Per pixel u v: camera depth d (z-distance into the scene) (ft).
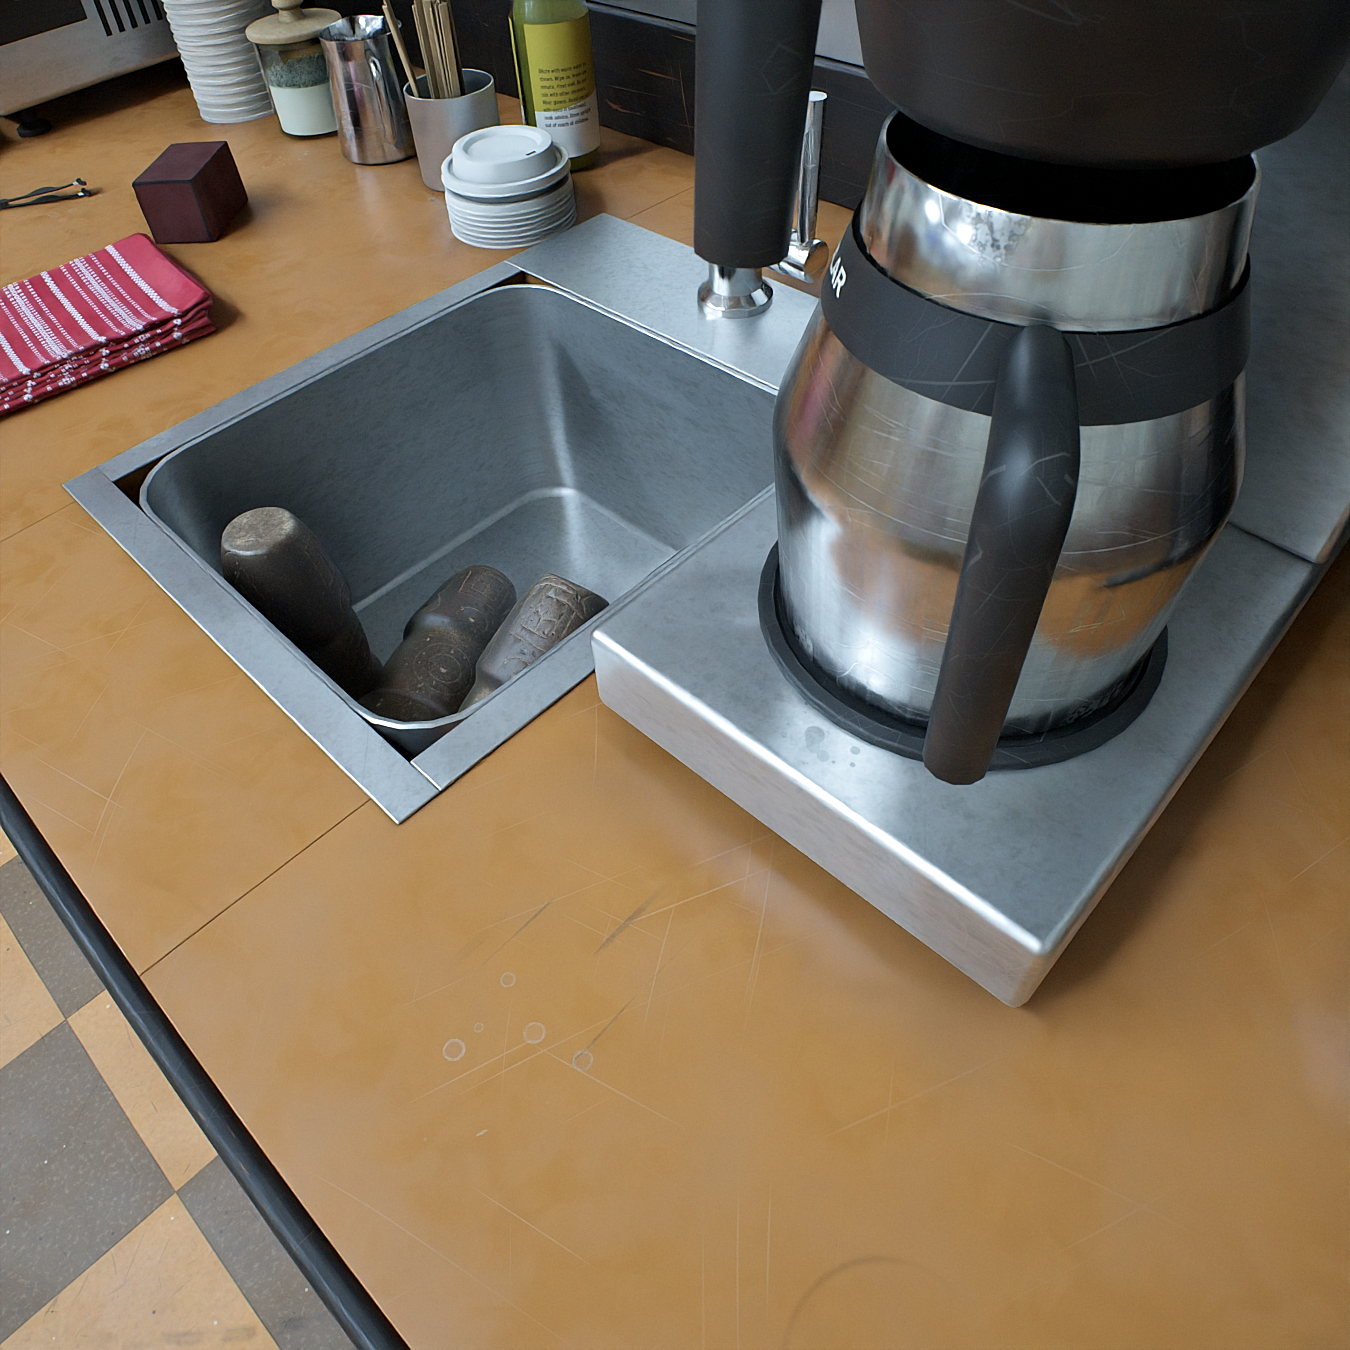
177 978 1.180
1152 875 1.225
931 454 0.881
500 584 2.234
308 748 1.407
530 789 1.347
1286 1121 1.023
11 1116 3.893
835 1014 1.126
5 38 2.874
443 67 2.455
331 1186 1.020
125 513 1.768
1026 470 0.680
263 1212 1.006
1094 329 0.790
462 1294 0.950
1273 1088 1.046
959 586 0.774
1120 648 1.018
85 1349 3.339
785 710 1.180
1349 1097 1.035
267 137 2.986
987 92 0.679
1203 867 1.229
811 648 1.177
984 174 1.039
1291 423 1.219
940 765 0.885
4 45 2.889
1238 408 0.906
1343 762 1.324
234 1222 3.622
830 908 1.214
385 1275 0.962
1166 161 0.687
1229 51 0.610
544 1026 1.129
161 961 1.195
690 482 2.317
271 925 1.224
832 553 1.013
